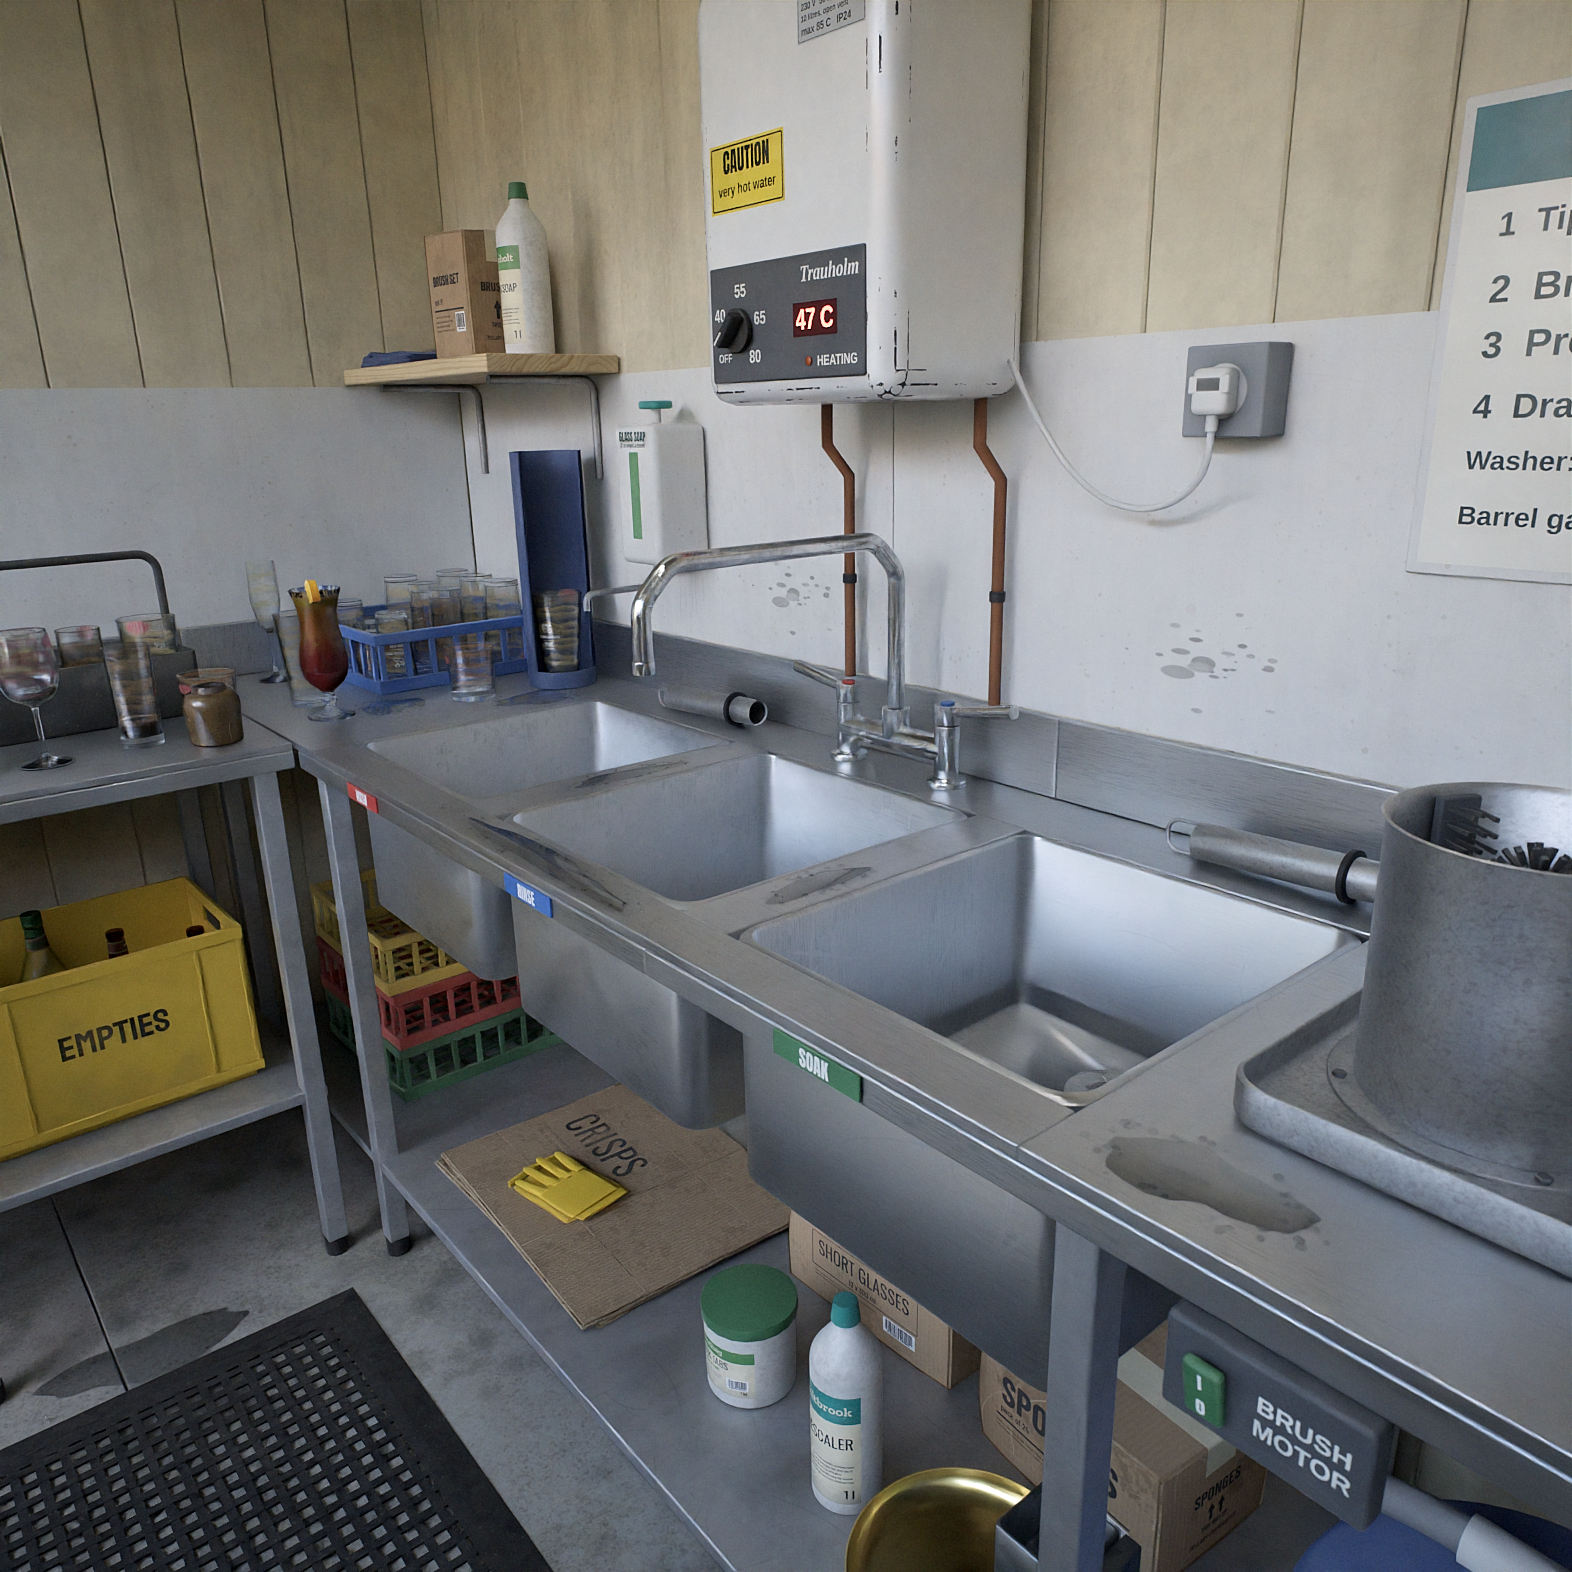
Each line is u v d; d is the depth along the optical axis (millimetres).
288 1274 2001
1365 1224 683
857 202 1188
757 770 1663
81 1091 1817
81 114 1949
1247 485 1183
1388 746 1129
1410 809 806
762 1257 1728
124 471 2095
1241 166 1126
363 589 2405
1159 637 1296
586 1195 1813
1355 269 1067
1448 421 1025
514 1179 1876
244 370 2184
